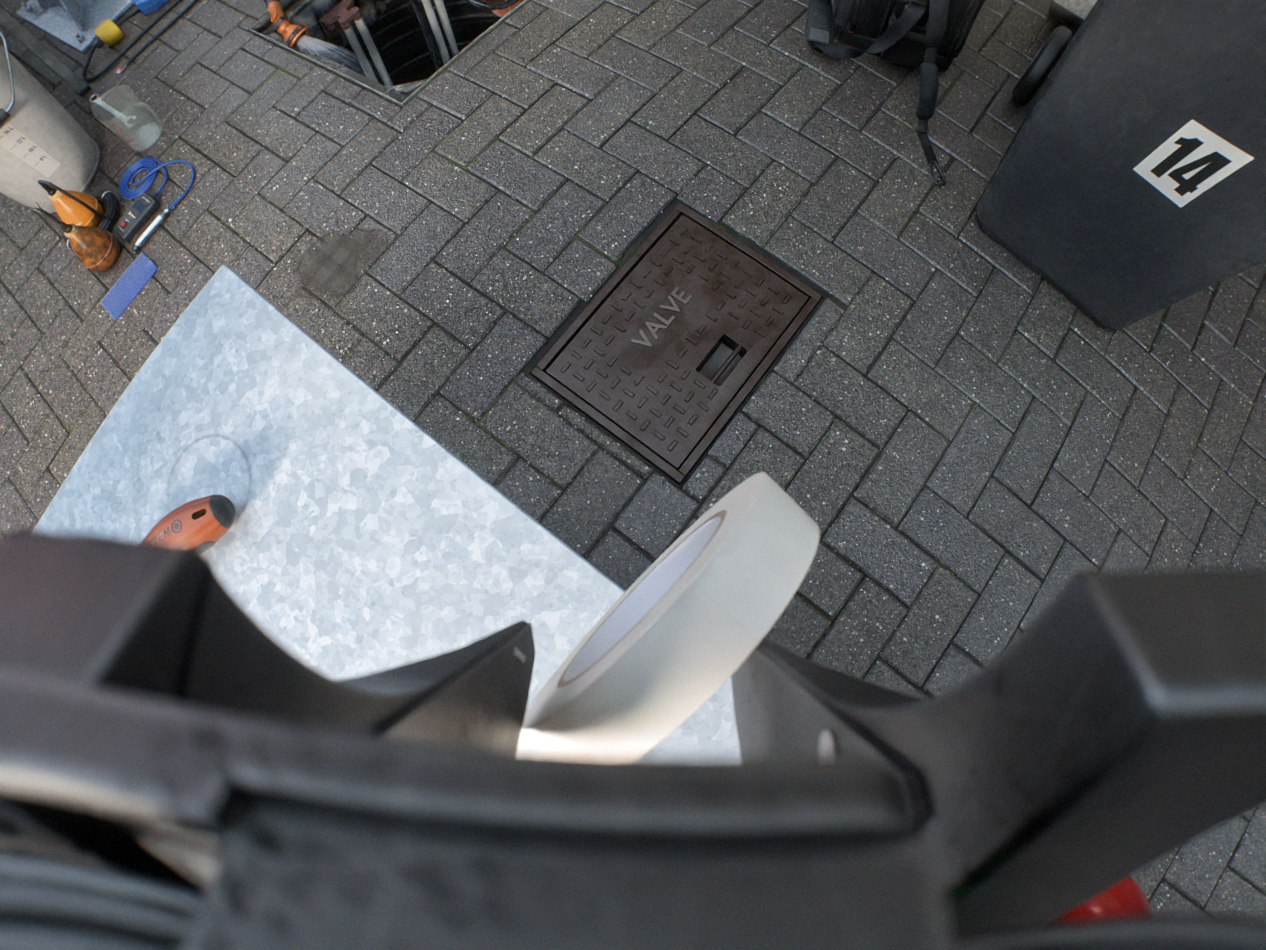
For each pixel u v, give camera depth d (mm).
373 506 317
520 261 1219
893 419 1135
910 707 57
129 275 1266
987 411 1135
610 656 124
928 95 1170
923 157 1240
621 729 119
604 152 1262
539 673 299
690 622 116
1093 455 1107
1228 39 597
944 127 1256
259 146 1315
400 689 75
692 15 1340
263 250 1256
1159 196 798
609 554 1110
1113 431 1114
